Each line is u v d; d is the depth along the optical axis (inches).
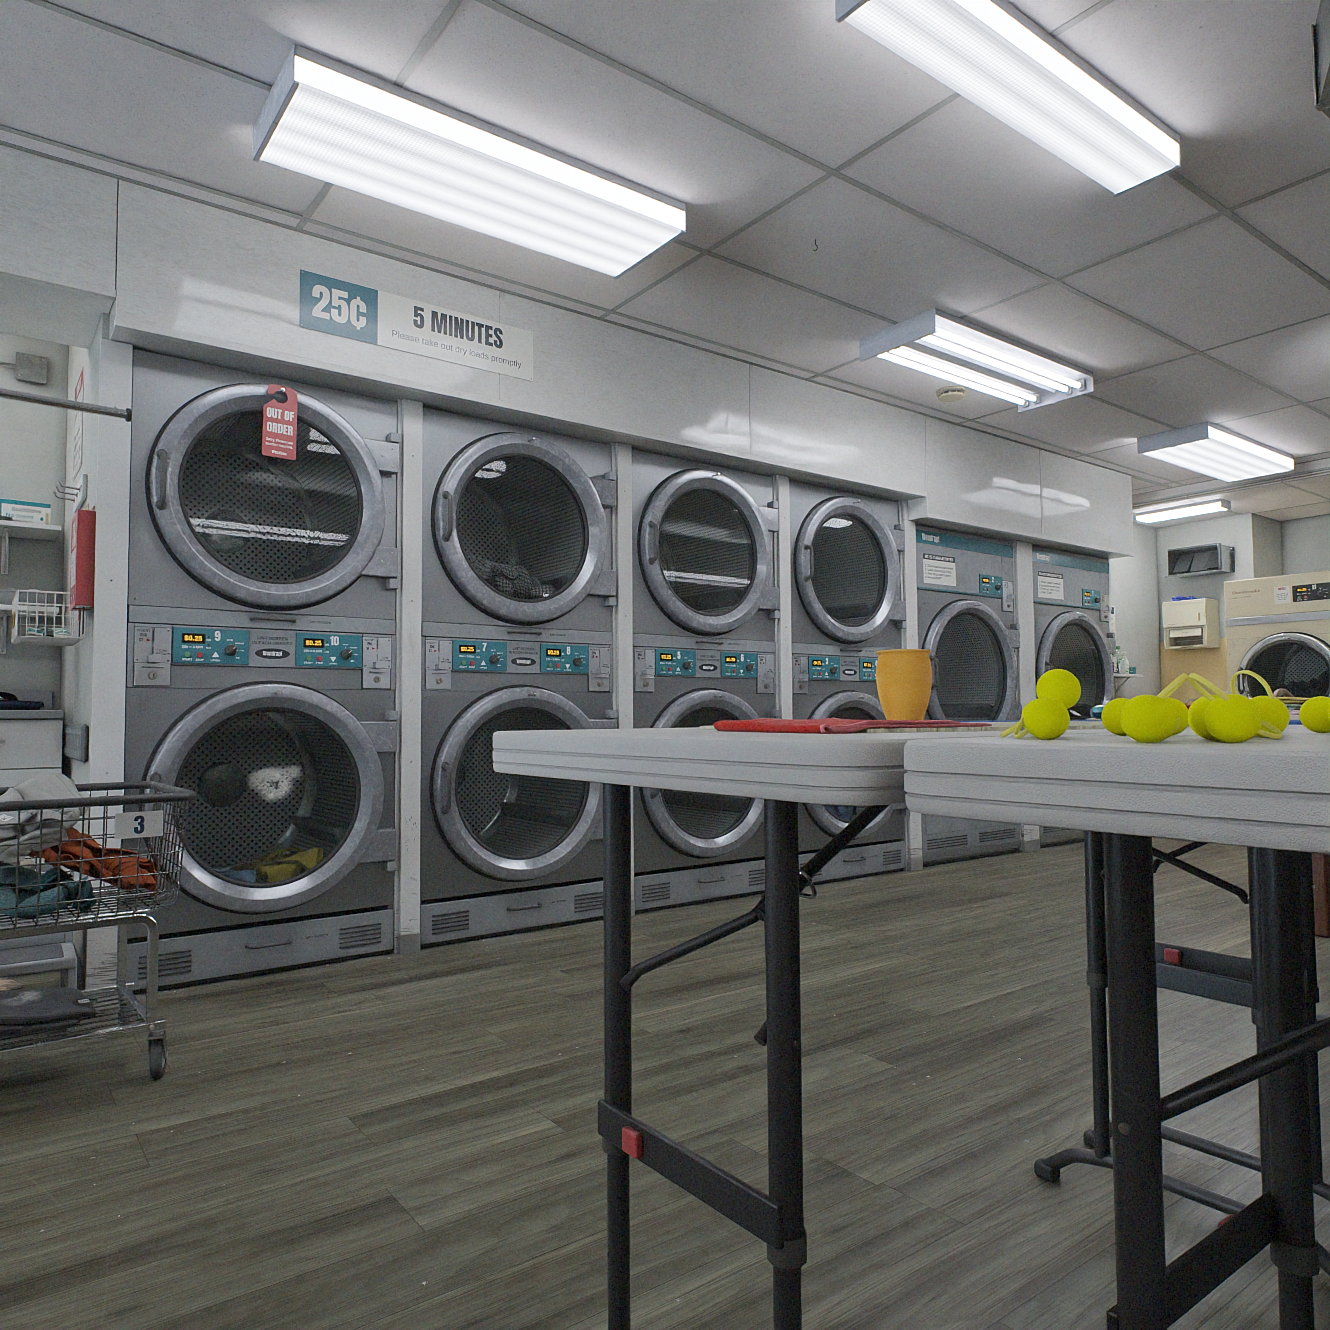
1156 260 135.23
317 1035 100.72
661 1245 60.44
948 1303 54.31
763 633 181.31
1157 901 168.86
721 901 171.44
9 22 87.59
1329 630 252.99
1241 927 148.15
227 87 96.84
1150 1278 25.90
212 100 98.88
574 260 126.11
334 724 130.00
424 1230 62.38
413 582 138.23
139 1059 93.98
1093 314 153.45
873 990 115.76
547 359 147.95
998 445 221.07
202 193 116.35
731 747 30.96
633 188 114.29
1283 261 135.81
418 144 100.31
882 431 196.02
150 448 119.12
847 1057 93.26
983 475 216.93
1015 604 232.39
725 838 171.50
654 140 106.16
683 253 132.28
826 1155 72.60
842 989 116.26
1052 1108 80.94
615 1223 41.17
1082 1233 61.51
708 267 136.50
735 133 105.04
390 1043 98.11
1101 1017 65.64
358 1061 93.04
